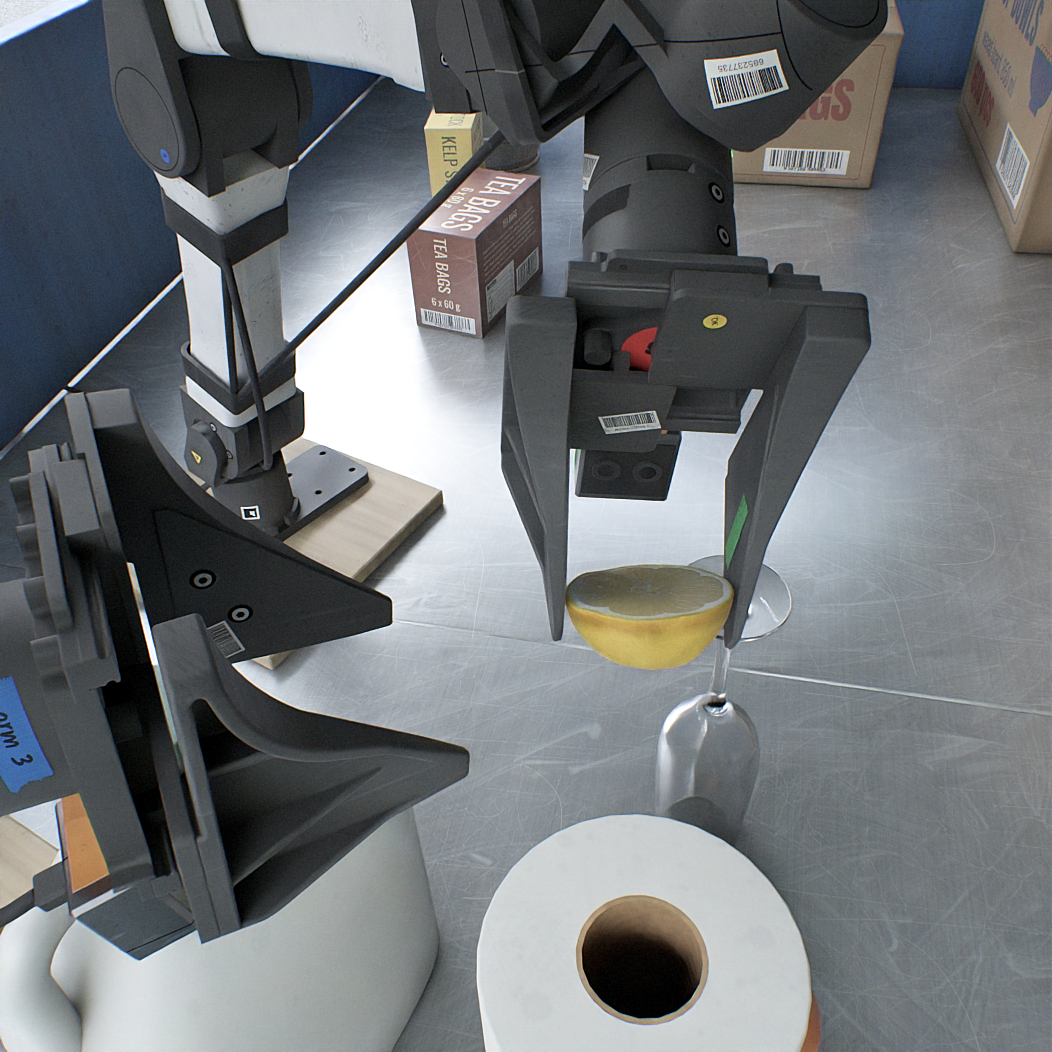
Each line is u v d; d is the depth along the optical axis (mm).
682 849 366
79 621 210
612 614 323
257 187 575
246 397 677
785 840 613
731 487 367
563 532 328
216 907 242
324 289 1179
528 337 291
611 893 353
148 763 255
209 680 194
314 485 856
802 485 872
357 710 701
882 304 1106
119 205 1075
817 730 674
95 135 1022
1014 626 739
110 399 262
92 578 220
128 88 518
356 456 927
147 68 496
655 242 327
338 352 1069
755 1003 322
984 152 1357
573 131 1544
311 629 328
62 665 201
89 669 204
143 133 532
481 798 643
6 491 905
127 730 233
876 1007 536
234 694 208
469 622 761
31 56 920
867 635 737
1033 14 1194
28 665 224
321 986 416
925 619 748
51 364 998
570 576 796
